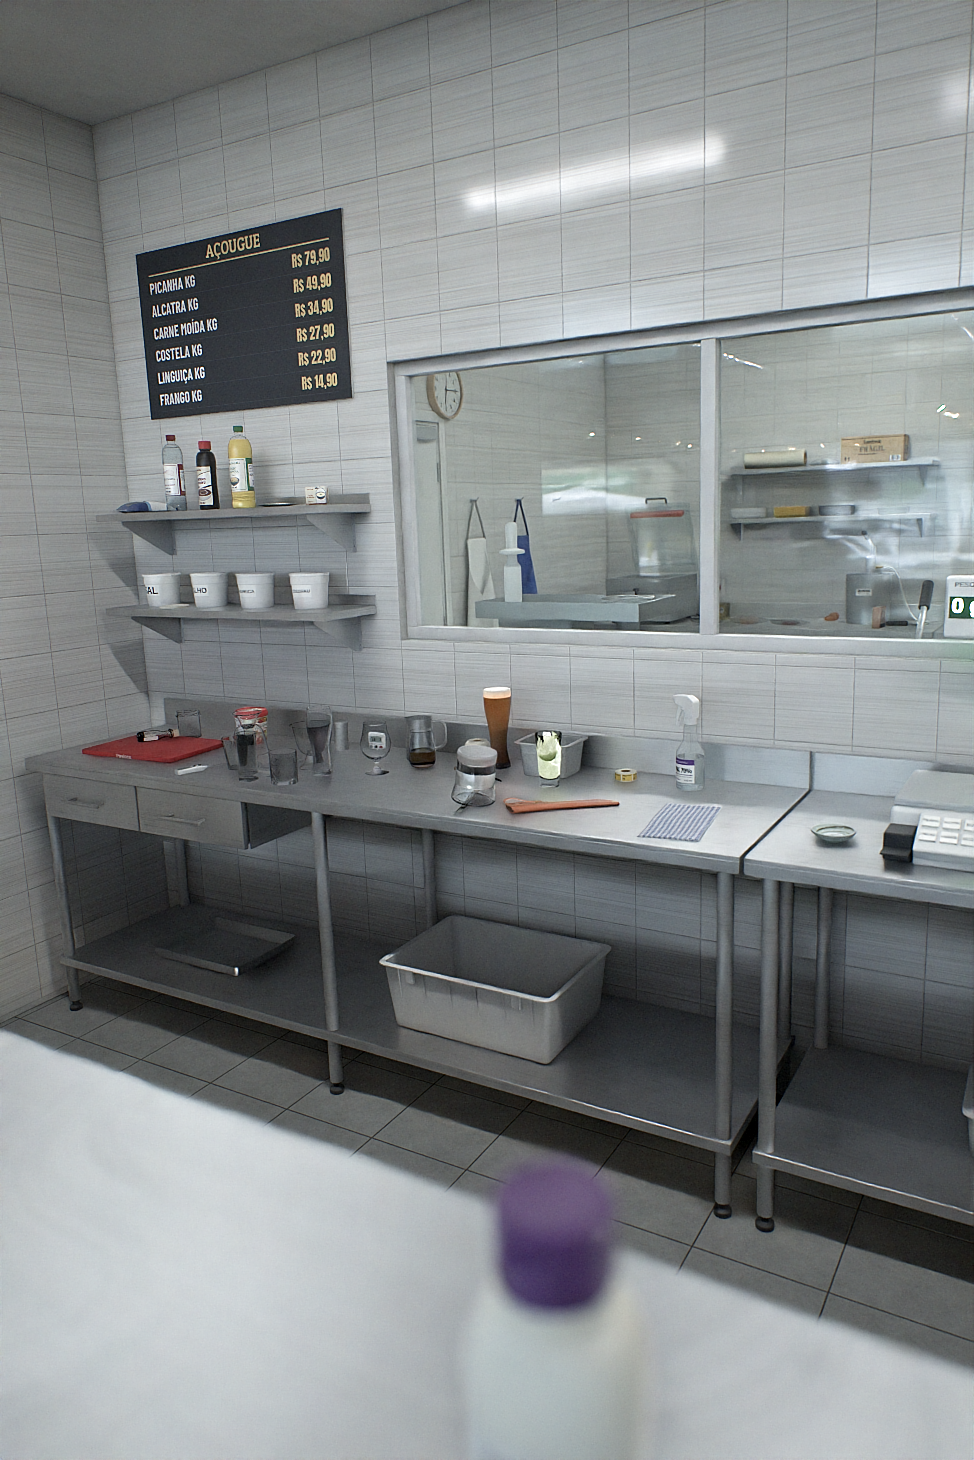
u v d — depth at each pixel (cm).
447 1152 269.9
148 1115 66.0
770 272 253.1
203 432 356.0
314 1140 277.1
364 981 326.2
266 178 323.4
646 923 303.7
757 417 675.5
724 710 279.6
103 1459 41.7
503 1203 31.1
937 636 585.2
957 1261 224.9
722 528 700.7
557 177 275.9
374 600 331.9
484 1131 278.6
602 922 311.2
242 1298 50.1
